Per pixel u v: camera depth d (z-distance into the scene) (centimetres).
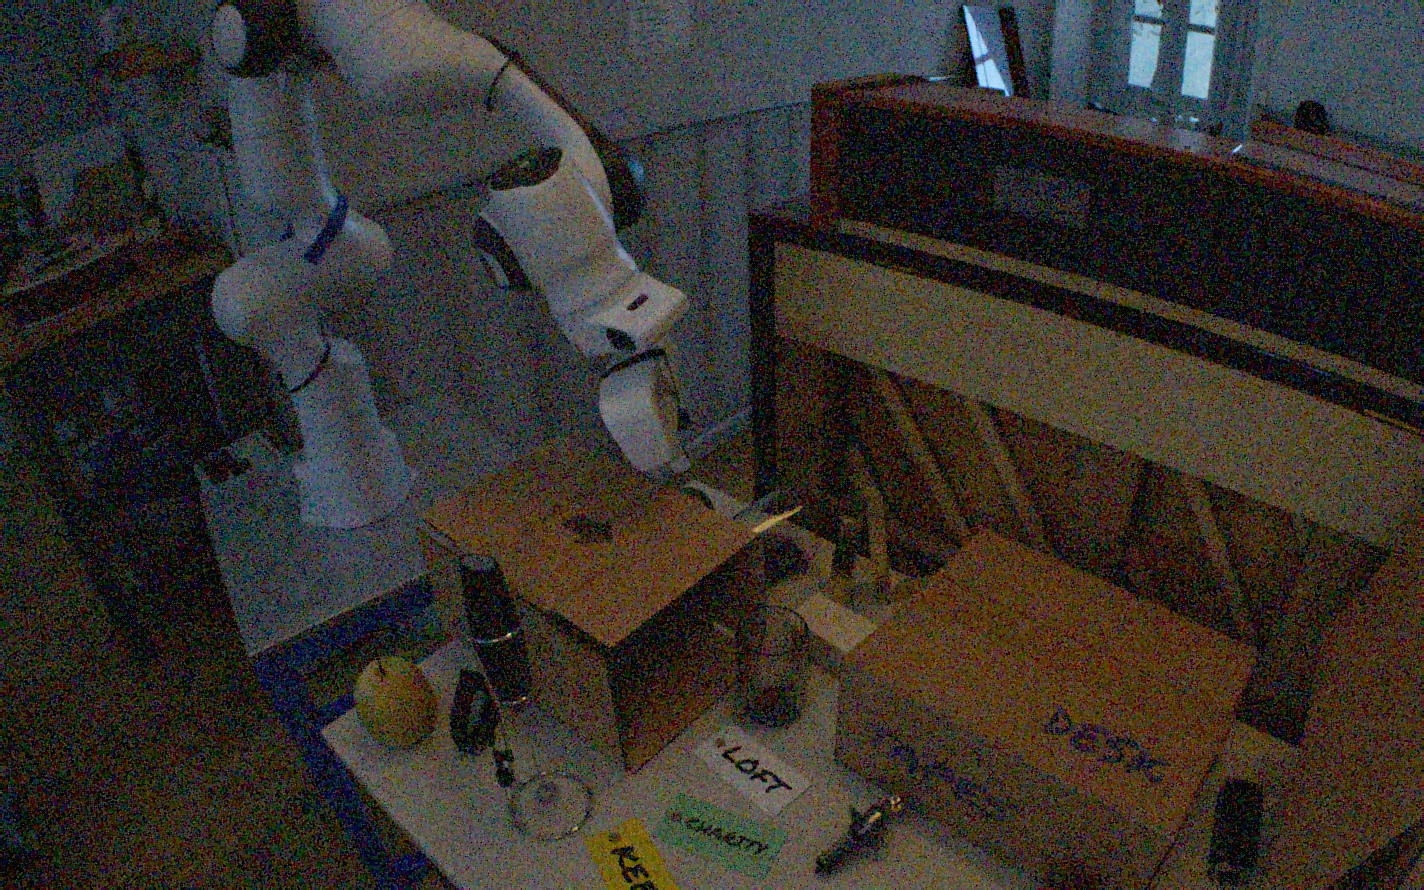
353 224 93.8
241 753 155.4
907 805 70.4
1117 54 378.4
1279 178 56.2
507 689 59.2
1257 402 67.2
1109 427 77.8
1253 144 312.9
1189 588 85.3
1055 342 77.7
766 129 231.9
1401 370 55.8
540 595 69.4
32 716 153.6
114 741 152.3
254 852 135.1
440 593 82.0
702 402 251.0
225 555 100.4
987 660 67.1
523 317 186.4
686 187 214.6
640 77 189.9
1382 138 291.7
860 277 88.4
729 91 216.2
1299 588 71.2
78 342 142.4
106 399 238.2
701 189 219.4
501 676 58.2
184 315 163.1
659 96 197.1
